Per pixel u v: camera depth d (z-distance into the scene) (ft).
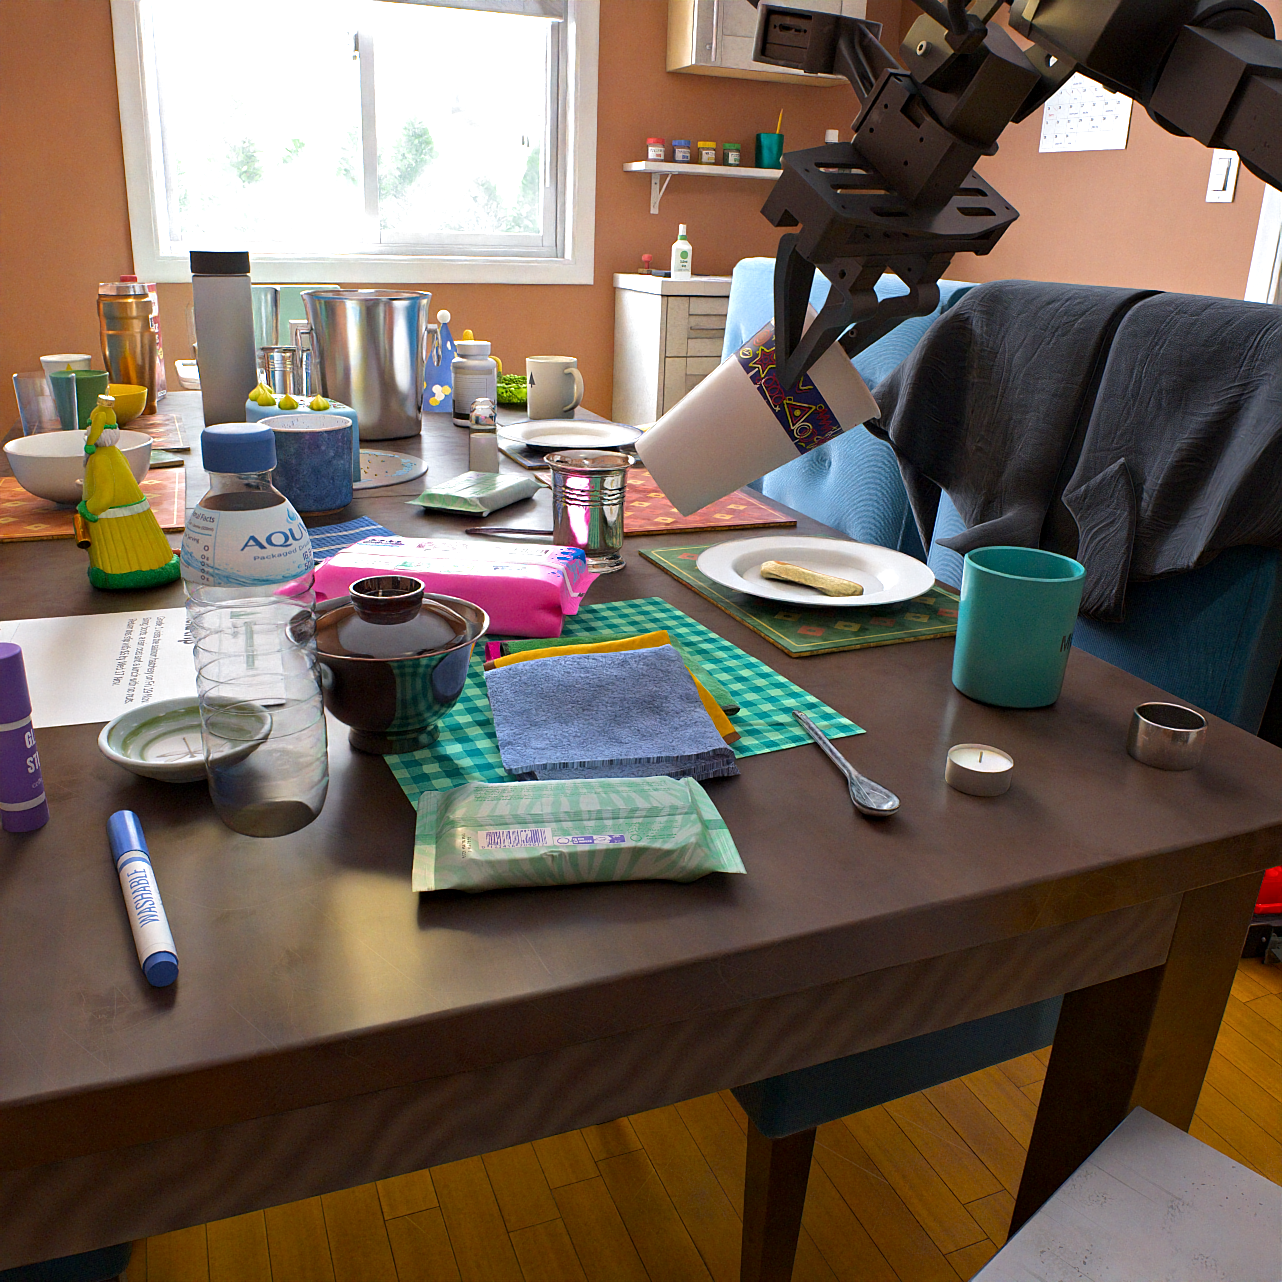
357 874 1.785
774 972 1.680
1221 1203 1.747
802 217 1.499
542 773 2.046
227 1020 1.446
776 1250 3.183
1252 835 2.030
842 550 3.446
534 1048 1.556
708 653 2.754
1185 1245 1.670
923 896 1.783
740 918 1.711
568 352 10.637
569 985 1.547
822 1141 4.473
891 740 2.330
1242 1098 4.738
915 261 1.726
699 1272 3.874
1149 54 1.166
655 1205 4.146
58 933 1.601
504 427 5.160
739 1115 4.596
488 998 1.512
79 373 4.853
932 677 2.668
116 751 2.042
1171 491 3.162
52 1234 1.496
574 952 1.616
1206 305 3.195
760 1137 3.067
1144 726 2.247
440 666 2.079
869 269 1.610
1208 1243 1.673
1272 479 2.790
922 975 1.978
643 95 10.057
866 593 3.166
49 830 1.868
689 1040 1.817
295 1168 1.611
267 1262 3.832
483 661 2.652
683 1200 4.173
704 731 2.173
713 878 1.814
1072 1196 1.760
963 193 1.783
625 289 10.306
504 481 4.151
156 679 2.487
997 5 1.377
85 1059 1.363
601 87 9.895
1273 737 3.314
